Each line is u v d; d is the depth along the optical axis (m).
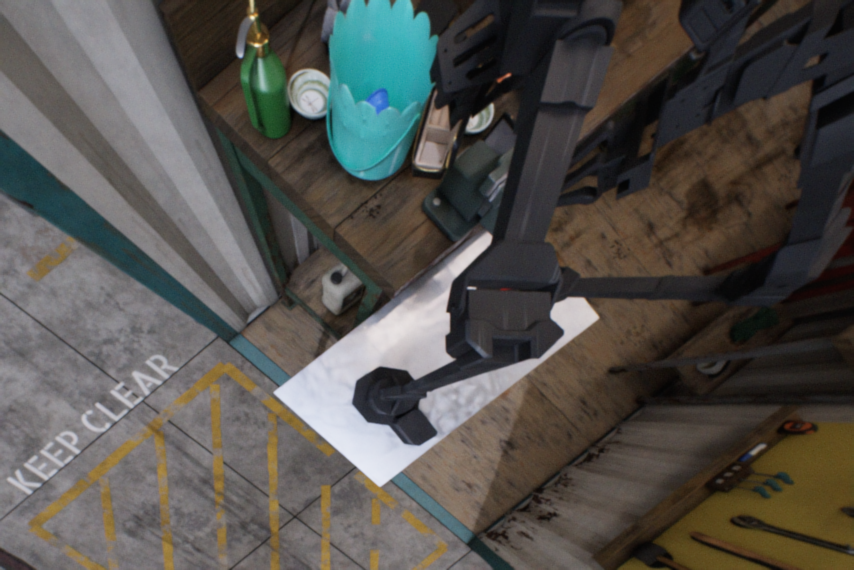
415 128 0.412
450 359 0.661
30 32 0.328
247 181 0.594
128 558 1.450
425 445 0.686
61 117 0.388
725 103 0.222
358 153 0.434
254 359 1.364
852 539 0.710
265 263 1.014
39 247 1.221
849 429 0.886
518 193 0.189
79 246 1.233
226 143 0.515
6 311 1.244
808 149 0.220
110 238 0.561
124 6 0.342
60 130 0.393
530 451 1.561
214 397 1.372
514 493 1.589
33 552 1.403
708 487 0.986
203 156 0.553
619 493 1.254
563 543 1.228
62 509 1.386
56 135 0.393
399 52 0.393
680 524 0.982
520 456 1.560
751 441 0.964
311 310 1.156
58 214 0.470
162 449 1.385
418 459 1.510
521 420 1.530
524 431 1.540
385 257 0.503
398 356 0.650
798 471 0.886
